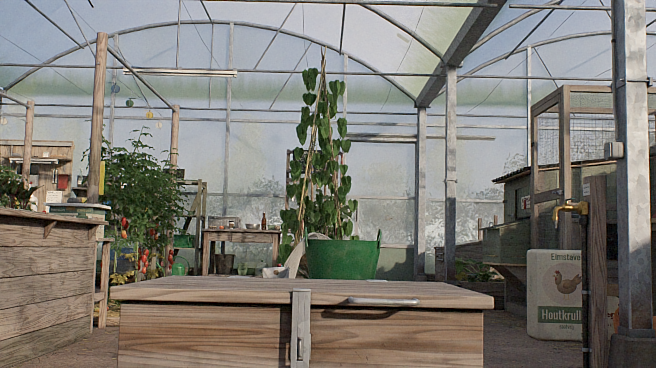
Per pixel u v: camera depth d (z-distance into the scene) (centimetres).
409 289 111.5
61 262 346.7
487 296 99.4
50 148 873.9
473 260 734.7
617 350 271.2
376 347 100.1
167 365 99.9
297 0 490.4
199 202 824.9
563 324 428.4
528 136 884.3
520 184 597.7
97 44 466.5
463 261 692.2
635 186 272.3
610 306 439.1
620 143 275.6
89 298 390.0
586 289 286.9
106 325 445.9
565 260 432.4
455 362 99.9
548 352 378.9
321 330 100.4
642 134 274.5
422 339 100.3
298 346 99.9
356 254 253.5
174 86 895.9
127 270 815.6
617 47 284.6
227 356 100.0
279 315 100.6
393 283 130.1
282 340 100.2
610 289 440.2
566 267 431.9
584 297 286.6
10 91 896.3
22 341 303.5
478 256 757.8
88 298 388.4
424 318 100.6
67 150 873.7
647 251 269.7
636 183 272.5
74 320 366.9
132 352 100.1
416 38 692.3
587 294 287.0
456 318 100.6
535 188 533.6
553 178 547.7
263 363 99.9
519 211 599.6
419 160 878.6
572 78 688.8
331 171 453.2
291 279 135.7
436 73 731.5
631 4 279.9
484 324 517.2
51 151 873.6
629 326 267.2
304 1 490.6
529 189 571.8
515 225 543.7
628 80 275.8
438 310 100.7
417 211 874.4
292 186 452.4
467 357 100.0
